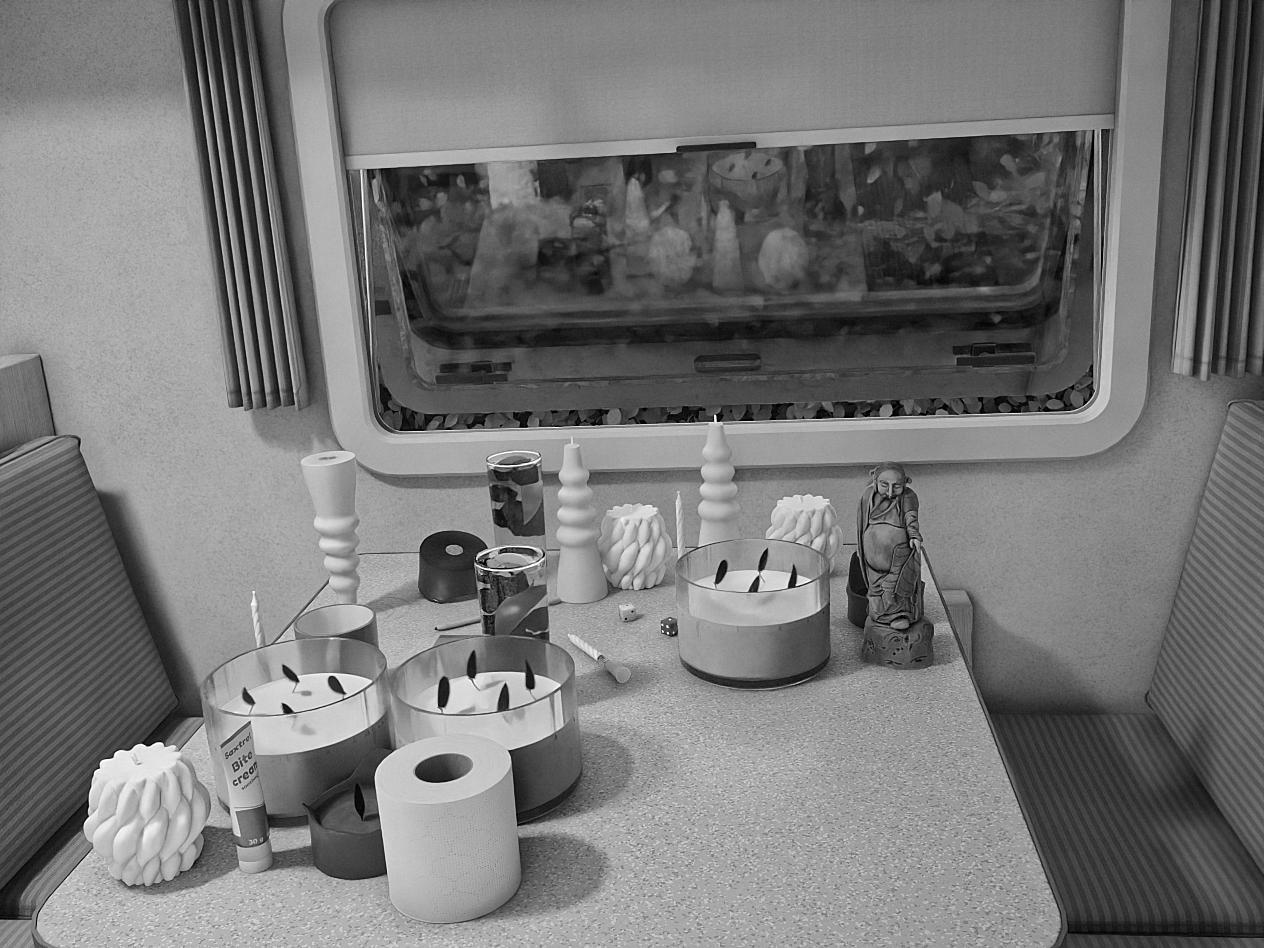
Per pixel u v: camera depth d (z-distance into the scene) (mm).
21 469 1535
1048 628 1698
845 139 1545
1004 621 1702
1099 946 1196
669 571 1498
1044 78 1505
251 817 923
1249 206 1461
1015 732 1602
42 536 1542
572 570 1409
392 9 1556
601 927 850
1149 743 1566
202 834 992
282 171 1621
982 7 1489
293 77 1561
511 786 882
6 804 1382
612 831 963
